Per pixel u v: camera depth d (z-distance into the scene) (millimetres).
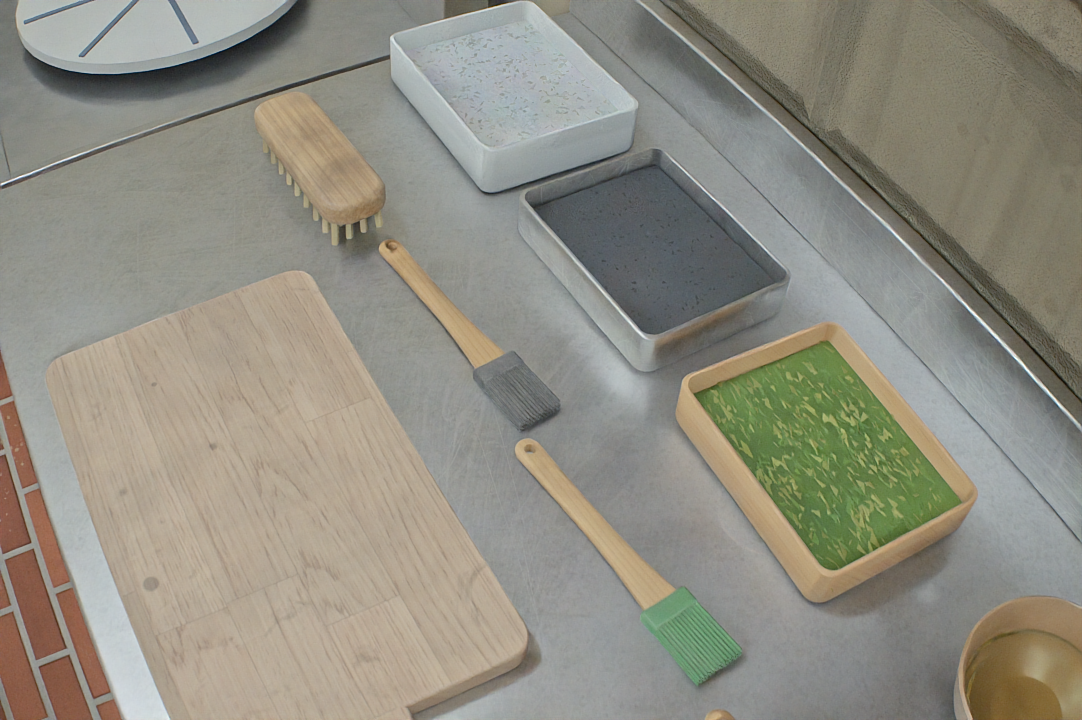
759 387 805
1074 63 653
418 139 998
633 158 942
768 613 717
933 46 763
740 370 814
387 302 869
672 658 693
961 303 799
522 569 728
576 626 704
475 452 785
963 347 814
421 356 837
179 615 667
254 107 1020
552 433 800
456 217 935
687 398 780
